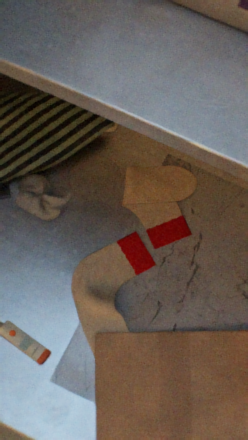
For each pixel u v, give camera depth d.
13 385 1.172
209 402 1.159
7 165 1.246
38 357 1.170
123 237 1.244
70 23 0.729
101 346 1.186
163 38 0.724
